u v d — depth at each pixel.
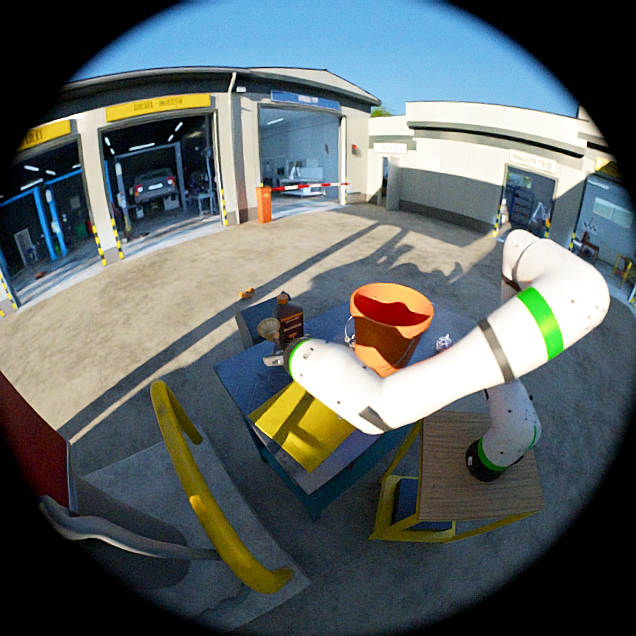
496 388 0.534
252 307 1.624
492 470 0.463
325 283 3.311
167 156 10.966
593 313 0.189
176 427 0.725
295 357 0.456
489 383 0.306
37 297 3.490
